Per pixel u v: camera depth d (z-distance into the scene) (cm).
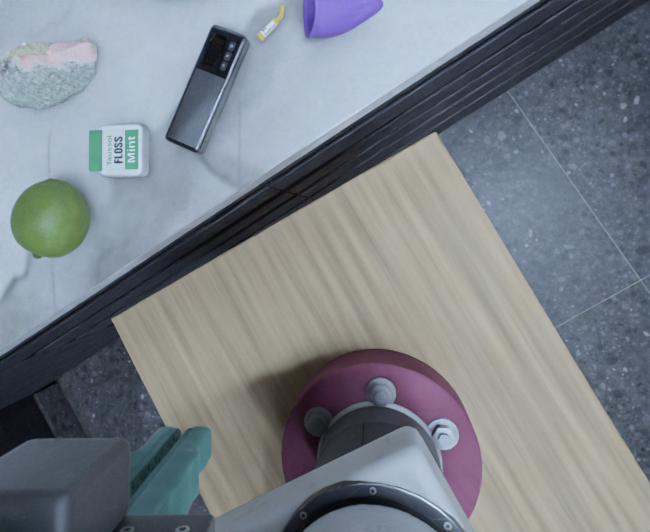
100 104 44.6
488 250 42.9
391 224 44.4
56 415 142.4
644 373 122.8
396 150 101.4
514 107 129.1
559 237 126.7
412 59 40.0
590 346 125.0
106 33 44.6
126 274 58.3
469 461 38.5
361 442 33.2
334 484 26.8
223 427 46.7
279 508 27.6
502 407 42.5
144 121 43.9
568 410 41.6
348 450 32.6
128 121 44.1
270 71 42.0
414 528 23.9
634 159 124.0
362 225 44.8
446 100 77.0
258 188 56.4
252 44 42.3
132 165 42.0
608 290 124.5
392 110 59.3
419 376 39.3
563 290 126.3
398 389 39.6
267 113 41.9
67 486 10.7
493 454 42.5
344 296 45.0
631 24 124.7
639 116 124.0
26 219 38.8
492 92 104.2
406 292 44.0
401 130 79.1
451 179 43.5
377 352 43.1
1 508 10.3
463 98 87.7
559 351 41.8
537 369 42.1
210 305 47.1
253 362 46.3
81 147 44.9
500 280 42.7
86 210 42.0
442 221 43.6
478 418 42.8
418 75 40.9
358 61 40.7
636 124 124.1
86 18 45.0
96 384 148.0
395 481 25.9
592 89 126.0
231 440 46.5
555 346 41.8
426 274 43.8
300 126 41.4
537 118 128.1
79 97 45.0
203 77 41.0
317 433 39.7
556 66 127.5
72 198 40.7
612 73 125.2
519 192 128.5
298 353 45.6
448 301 43.4
